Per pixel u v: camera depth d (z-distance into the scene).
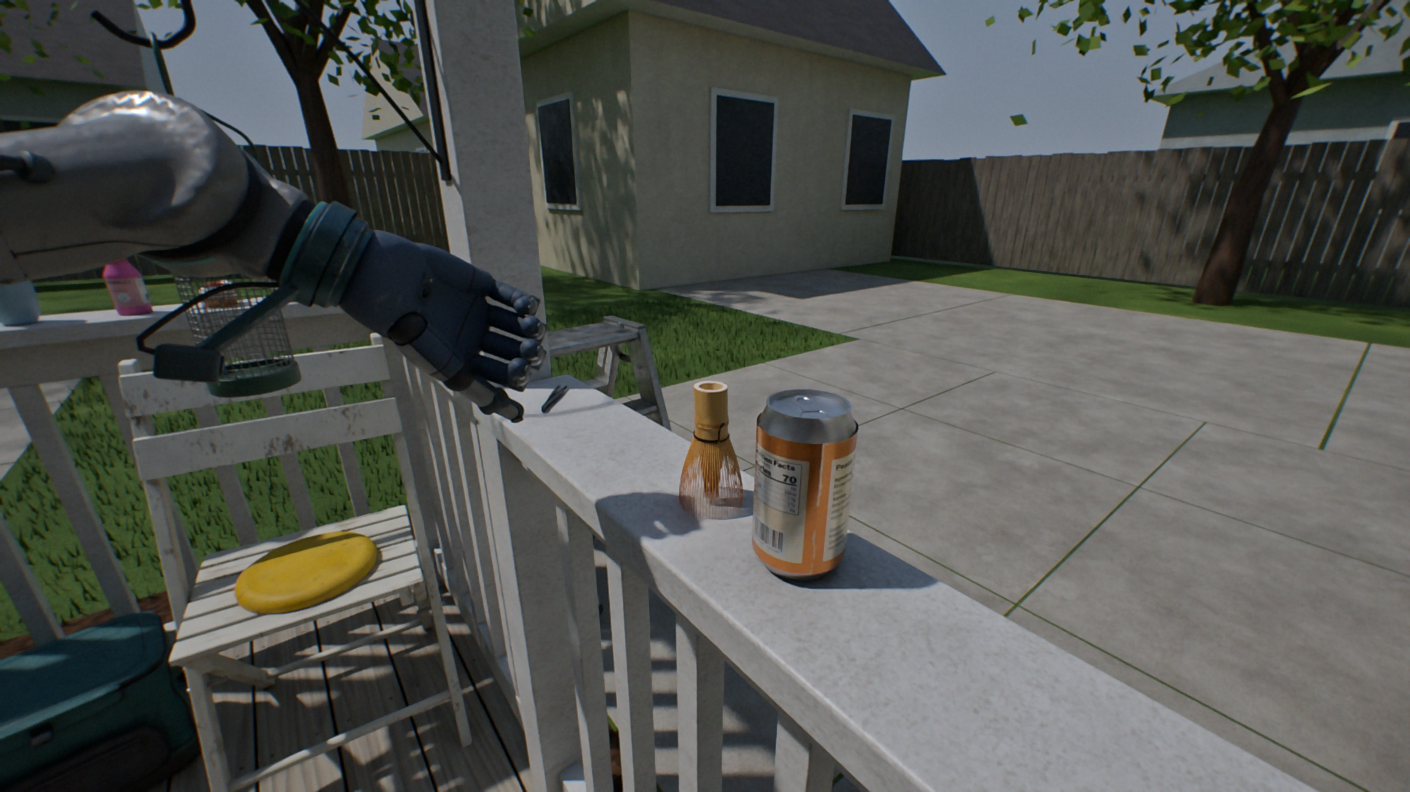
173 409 1.054
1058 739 0.271
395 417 1.236
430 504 1.640
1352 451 2.716
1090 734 0.274
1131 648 1.523
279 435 1.130
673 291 6.928
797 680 0.306
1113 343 4.663
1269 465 2.567
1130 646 1.530
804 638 0.331
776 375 3.775
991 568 1.844
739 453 2.642
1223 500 2.268
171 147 0.275
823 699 0.293
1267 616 1.643
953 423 3.008
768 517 0.365
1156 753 0.264
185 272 0.311
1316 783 1.176
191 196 0.273
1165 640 1.551
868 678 0.304
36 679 1.066
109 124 0.268
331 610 1.023
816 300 6.424
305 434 1.151
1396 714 1.335
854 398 3.363
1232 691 1.393
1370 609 1.675
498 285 0.413
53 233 0.254
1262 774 0.255
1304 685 1.412
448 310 0.389
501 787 1.155
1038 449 2.709
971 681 0.303
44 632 1.210
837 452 0.340
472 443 1.099
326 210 0.318
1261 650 1.520
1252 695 1.382
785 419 0.342
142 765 1.109
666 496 0.484
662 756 1.221
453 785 1.158
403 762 1.203
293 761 1.095
